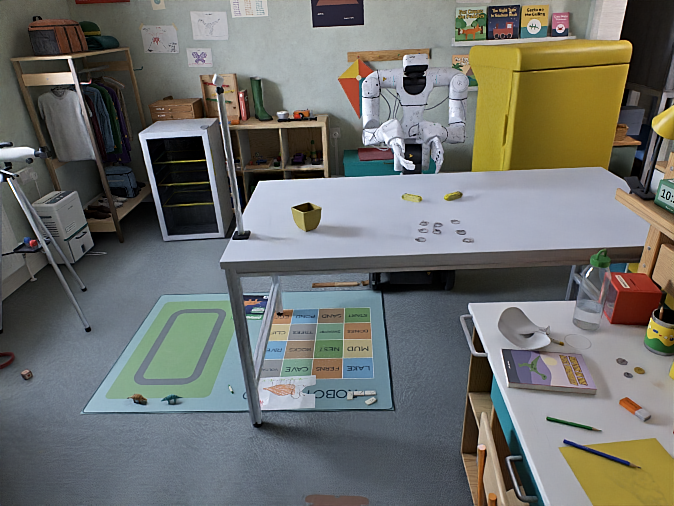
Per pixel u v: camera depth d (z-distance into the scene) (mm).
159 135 3328
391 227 1809
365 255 1610
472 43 3775
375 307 2750
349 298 2849
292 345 2466
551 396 1104
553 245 1615
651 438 985
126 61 3937
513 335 1298
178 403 2127
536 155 3224
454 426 1946
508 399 1102
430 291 2888
